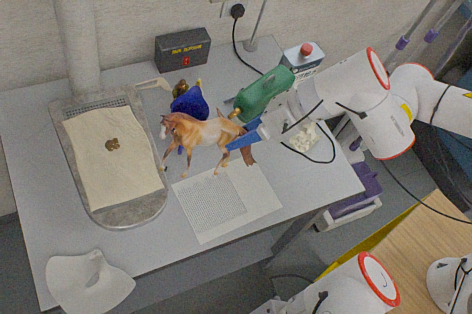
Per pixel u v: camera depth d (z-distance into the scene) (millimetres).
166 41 1175
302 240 1997
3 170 1480
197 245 1016
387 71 2015
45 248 956
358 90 713
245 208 1081
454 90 761
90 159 968
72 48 970
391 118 732
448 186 2201
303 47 1122
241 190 1104
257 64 1323
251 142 830
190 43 1186
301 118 732
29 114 1112
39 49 1091
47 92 1153
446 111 756
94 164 963
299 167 1167
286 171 1154
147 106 1183
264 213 1083
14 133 1079
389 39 1792
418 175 2284
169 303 1767
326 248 1997
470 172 2177
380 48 1828
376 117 730
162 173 981
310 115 766
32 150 1065
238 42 1355
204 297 1801
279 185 1130
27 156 1055
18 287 1704
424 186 2256
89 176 948
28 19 1002
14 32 1017
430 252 1161
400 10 1631
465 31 1449
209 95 1235
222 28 1306
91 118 1019
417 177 2277
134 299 1563
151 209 935
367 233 2069
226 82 1269
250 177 1127
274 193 1115
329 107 747
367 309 511
